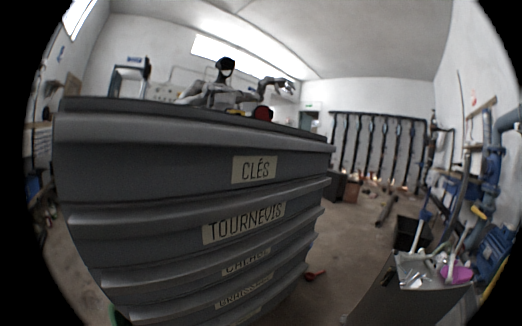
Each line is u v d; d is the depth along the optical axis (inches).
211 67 121.79
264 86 36.38
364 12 60.61
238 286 10.14
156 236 6.28
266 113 18.26
